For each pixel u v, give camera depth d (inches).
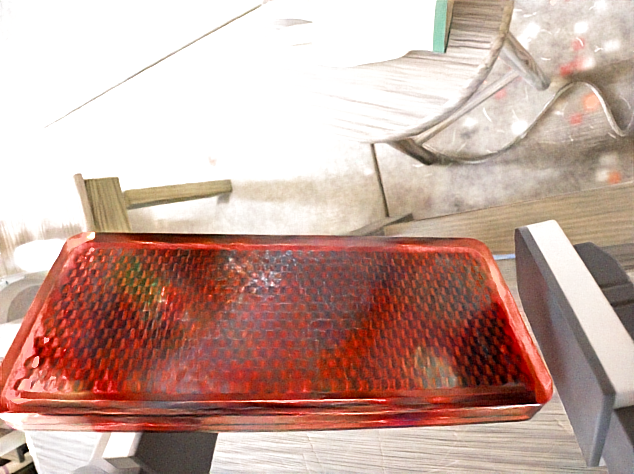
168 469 2.83
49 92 60.37
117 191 34.89
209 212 49.48
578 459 5.37
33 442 13.17
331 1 19.09
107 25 52.12
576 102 30.46
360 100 20.13
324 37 19.62
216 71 45.37
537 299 2.91
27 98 63.40
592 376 2.07
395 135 19.73
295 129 42.12
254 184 45.70
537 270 2.74
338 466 7.30
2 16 63.11
